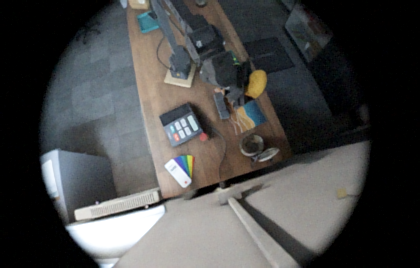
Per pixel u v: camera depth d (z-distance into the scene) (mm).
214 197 643
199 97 828
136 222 614
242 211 321
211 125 792
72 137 1729
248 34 2056
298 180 466
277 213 288
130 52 2000
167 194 716
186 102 822
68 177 1007
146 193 853
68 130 1750
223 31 936
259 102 819
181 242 290
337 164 458
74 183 1050
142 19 970
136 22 969
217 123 794
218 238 264
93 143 1710
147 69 872
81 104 1829
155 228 431
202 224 363
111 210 825
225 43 912
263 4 2231
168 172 739
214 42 346
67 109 1818
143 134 1730
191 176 728
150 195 846
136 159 1666
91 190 1219
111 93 1856
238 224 300
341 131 1724
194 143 771
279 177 615
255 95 432
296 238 183
